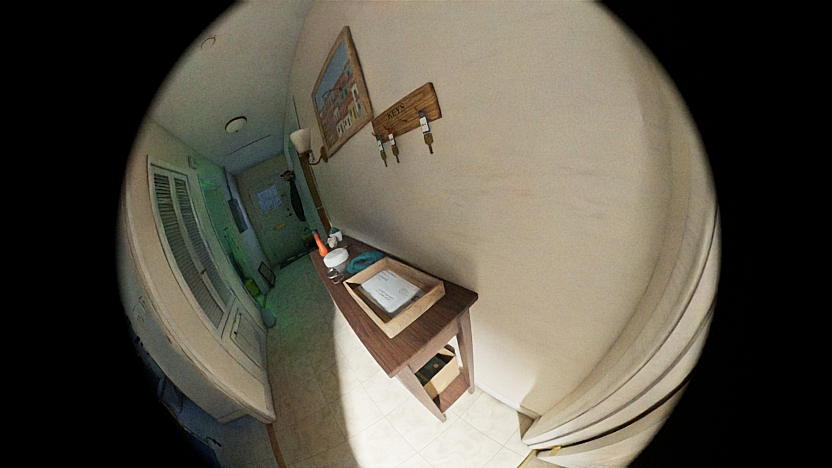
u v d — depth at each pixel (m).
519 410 0.604
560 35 0.079
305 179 2.679
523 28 0.108
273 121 1.688
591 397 0.160
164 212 0.377
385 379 1.017
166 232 0.398
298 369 1.137
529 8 0.069
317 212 2.940
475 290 0.505
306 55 0.585
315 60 0.545
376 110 0.451
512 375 0.546
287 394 0.900
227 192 1.993
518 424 0.548
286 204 3.699
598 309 0.230
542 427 0.326
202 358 0.396
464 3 0.119
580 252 0.237
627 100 0.070
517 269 0.363
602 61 0.061
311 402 0.861
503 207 0.327
